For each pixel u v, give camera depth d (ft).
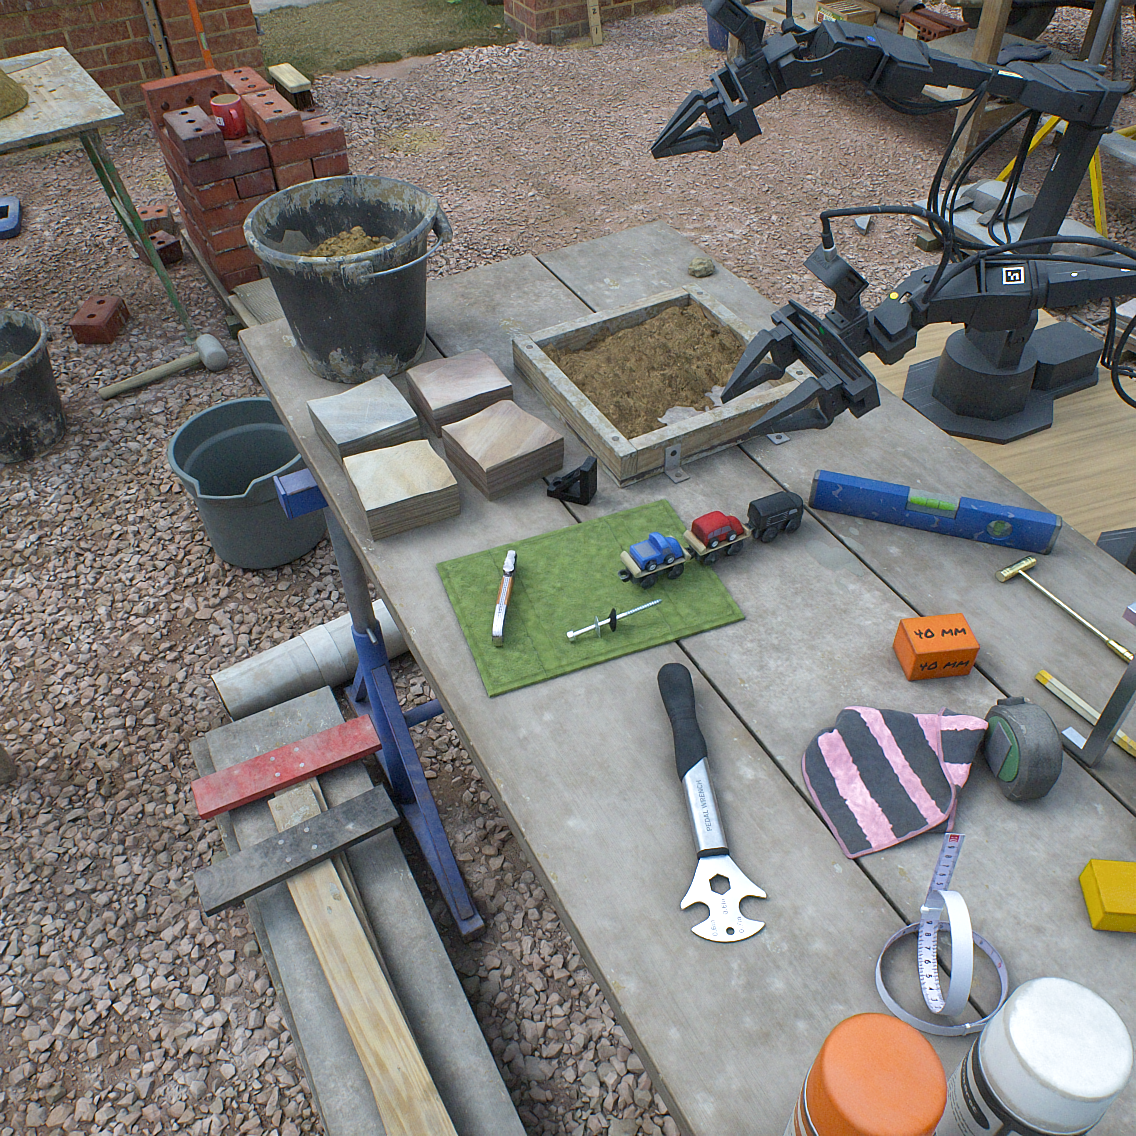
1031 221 4.313
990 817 2.781
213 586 7.209
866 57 3.555
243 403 7.275
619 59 14.290
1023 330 4.451
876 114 12.625
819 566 3.482
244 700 6.066
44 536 7.638
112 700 6.498
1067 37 14.296
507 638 3.281
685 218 10.850
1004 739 2.748
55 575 7.323
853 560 3.494
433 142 12.498
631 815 2.823
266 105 9.203
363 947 4.640
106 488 7.983
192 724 6.337
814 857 2.714
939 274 3.018
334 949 4.639
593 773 2.924
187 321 9.314
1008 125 4.180
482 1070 4.432
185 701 6.458
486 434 3.800
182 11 12.482
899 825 2.733
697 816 2.749
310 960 4.806
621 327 4.424
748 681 3.141
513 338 4.272
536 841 2.776
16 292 10.245
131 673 6.625
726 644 3.249
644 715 3.063
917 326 3.330
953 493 3.723
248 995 5.139
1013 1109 1.763
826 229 2.918
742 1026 2.412
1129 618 2.561
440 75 14.126
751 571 3.476
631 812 2.829
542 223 10.899
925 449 3.908
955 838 2.332
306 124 9.411
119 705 6.482
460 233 10.810
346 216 4.438
